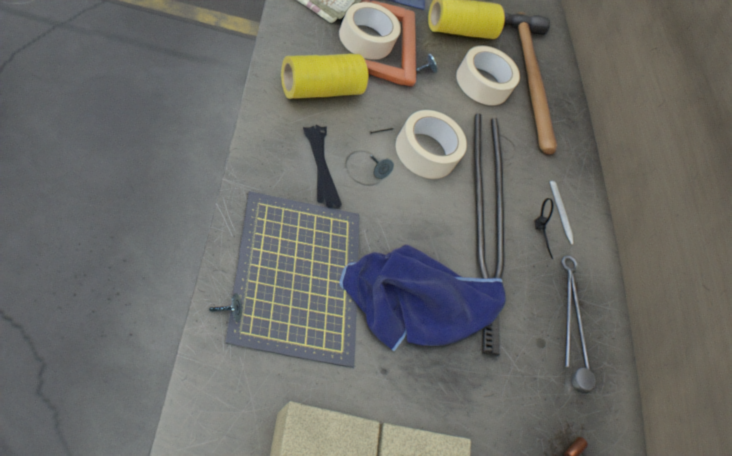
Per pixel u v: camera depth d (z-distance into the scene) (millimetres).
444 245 949
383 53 1220
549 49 1302
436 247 946
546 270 927
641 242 903
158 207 1910
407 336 831
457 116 1143
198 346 808
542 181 1052
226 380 778
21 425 1422
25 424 1425
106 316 1651
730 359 641
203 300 855
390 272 897
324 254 920
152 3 2548
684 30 938
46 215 1847
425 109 1148
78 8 2483
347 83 1103
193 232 1862
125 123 2121
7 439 1393
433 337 829
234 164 1024
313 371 796
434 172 1025
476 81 1154
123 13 2491
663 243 849
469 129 1124
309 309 856
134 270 1756
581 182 1057
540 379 800
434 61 1193
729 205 735
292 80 1144
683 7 954
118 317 1653
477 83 1154
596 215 1008
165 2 2560
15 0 2477
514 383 795
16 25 2383
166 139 2093
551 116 1165
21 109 2112
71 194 1908
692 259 775
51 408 1461
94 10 2485
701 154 823
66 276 1720
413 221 977
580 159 1094
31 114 2103
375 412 760
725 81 810
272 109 1113
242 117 1094
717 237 739
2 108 2106
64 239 1799
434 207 998
